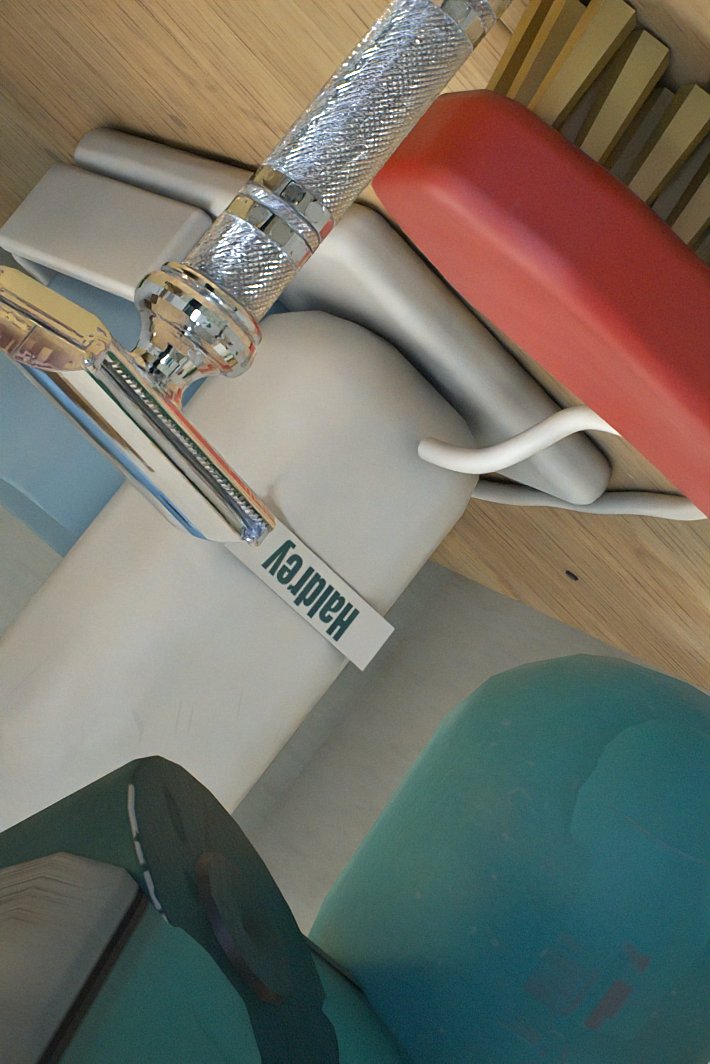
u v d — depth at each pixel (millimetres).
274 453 612
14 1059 102
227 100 615
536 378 638
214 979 121
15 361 340
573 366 437
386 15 364
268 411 616
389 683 1073
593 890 139
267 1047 125
